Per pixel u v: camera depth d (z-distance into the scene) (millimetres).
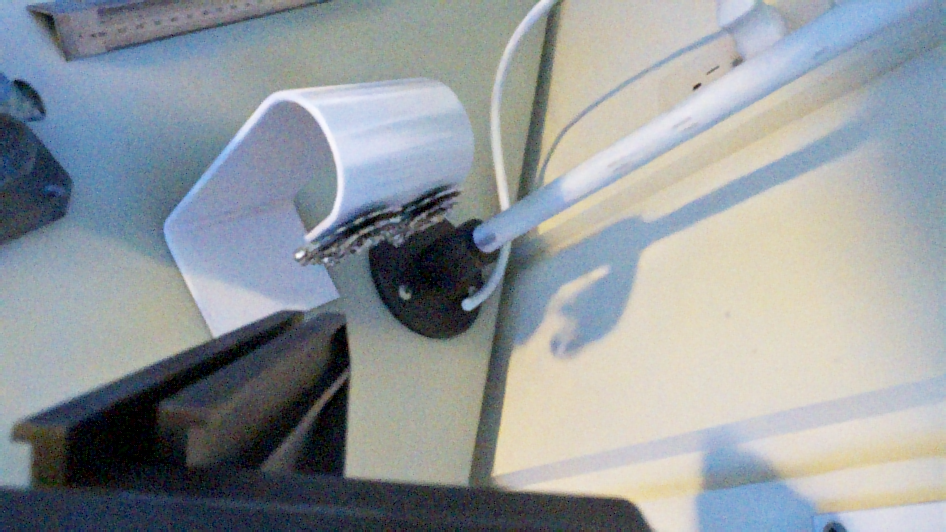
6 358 237
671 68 455
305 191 356
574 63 581
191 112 327
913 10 217
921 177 268
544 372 389
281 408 96
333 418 124
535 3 624
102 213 280
